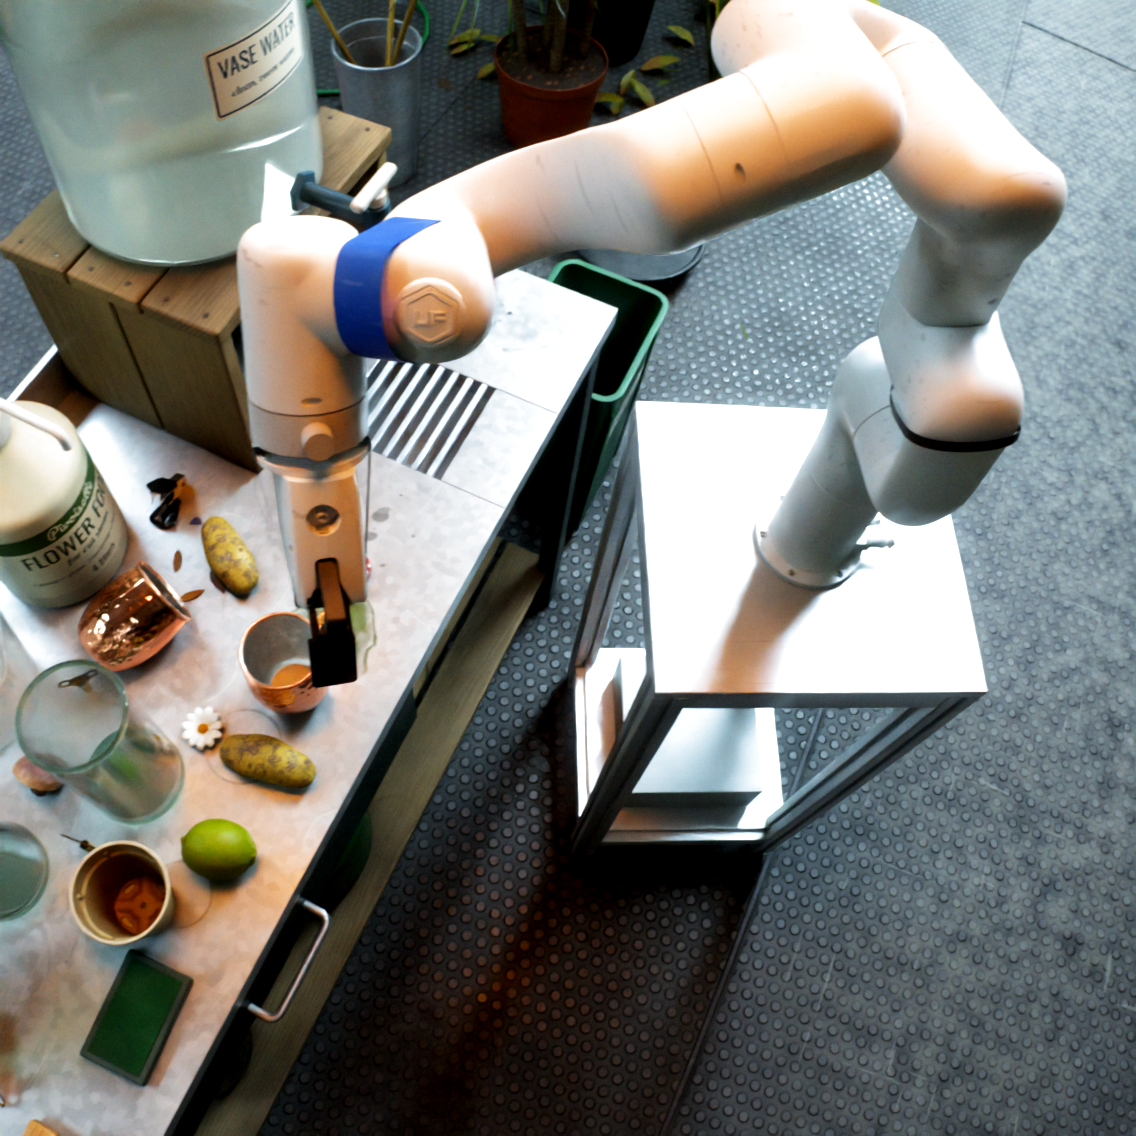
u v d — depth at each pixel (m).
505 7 2.999
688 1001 1.710
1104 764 1.974
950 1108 1.641
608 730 1.778
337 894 1.563
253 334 0.559
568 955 1.732
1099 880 1.857
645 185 0.530
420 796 1.704
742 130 0.517
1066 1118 1.640
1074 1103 1.653
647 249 0.581
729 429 1.177
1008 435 0.738
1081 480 2.312
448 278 0.530
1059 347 2.512
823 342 2.440
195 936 0.903
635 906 1.782
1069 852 1.880
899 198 2.727
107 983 0.874
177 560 1.081
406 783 1.712
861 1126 1.620
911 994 1.734
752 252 2.563
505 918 1.753
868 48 0.522
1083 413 2.413
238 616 1.058
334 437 0.596
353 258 0.529
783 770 1.924
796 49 0.523
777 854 1.841
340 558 0.628
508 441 1.190
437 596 1.089
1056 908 1.826
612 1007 1.696
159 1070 0.843
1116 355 2.523
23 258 0.942
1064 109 3.038
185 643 1.039
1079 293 2.619
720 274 2.515
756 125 0.516
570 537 2.123
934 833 1.881
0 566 0.949
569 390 1.232
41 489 0.894
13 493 0.881
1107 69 3.199
